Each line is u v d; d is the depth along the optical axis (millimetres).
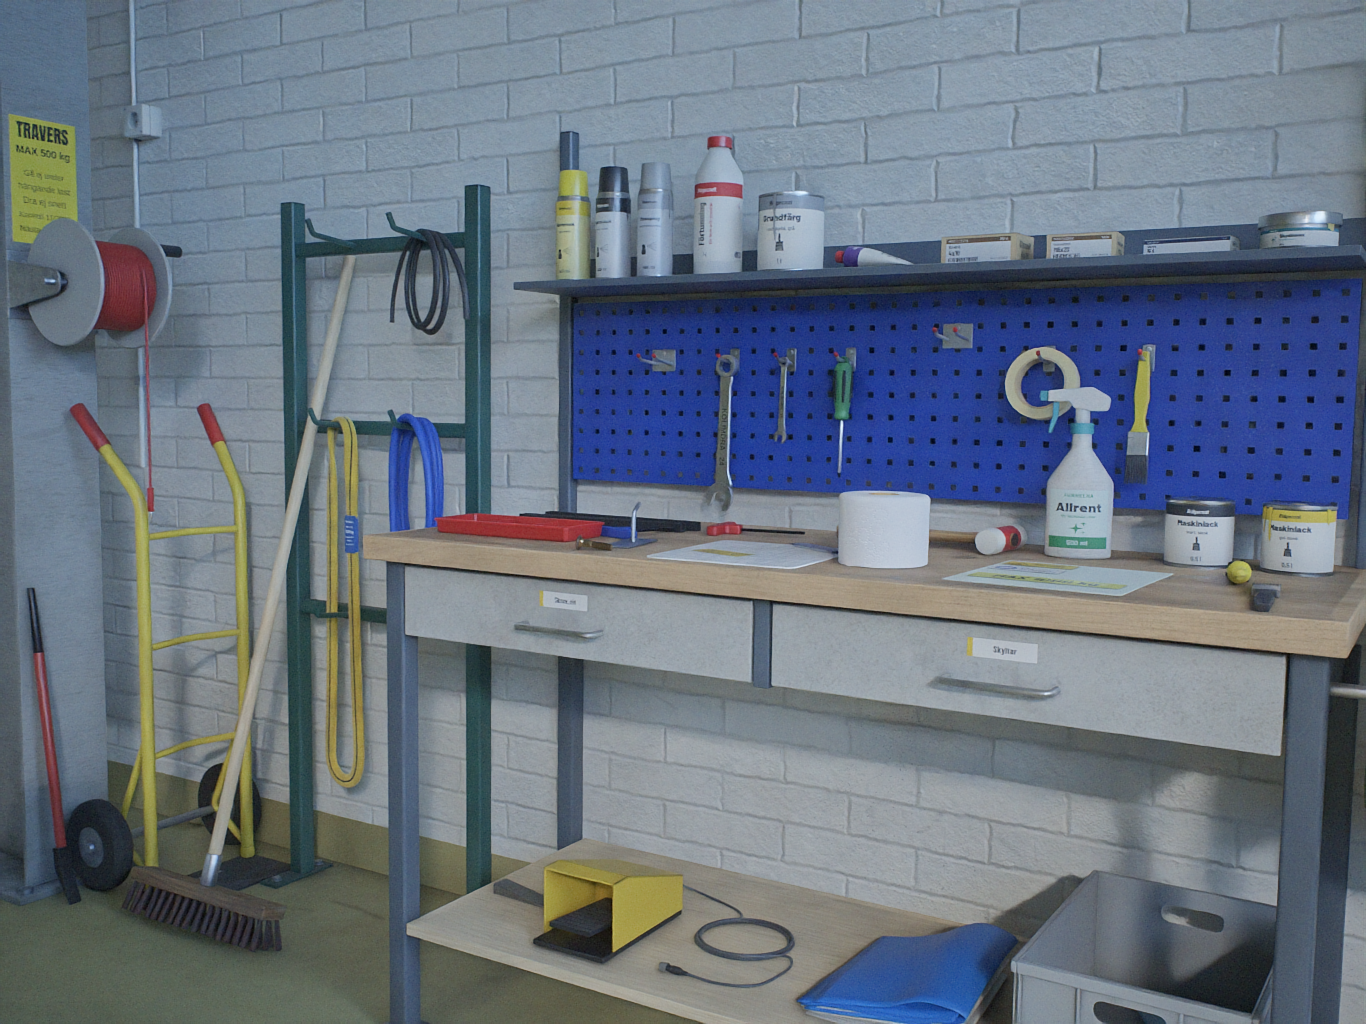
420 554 2103
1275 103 1930
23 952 2555
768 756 2453
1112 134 2053
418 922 2225
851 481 2275
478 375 2596
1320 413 1887
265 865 3021
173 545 3300
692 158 2446
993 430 2138
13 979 2437
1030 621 1595
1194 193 1997
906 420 2215
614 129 2530
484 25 2675
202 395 3203
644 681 2586
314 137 2945
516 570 2003
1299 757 1477
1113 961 2024
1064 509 1953
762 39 2354
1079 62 2071
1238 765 2023
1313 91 1903
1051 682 1617
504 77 2658
